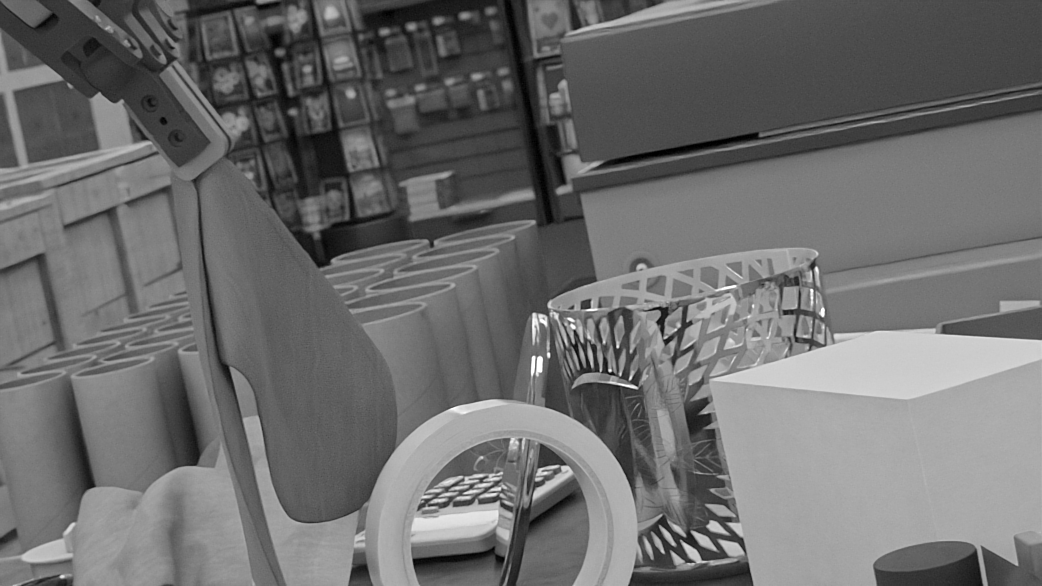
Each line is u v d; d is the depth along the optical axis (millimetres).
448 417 953
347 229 10683
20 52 7390
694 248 1735
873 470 861
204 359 963
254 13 10681
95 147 7836
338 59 10638
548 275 10160
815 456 892
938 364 885
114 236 4838
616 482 968
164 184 5122
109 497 1167
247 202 954
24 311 4099
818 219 1716
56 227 4236
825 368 922
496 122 12528
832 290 1653
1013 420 851
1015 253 1640
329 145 10715
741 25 1732
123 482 1617
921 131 1693
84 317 4614
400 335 1601
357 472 992
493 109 12521
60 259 4230
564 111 7296
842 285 1654
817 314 1060
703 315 1031
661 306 1031
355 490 992
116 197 4832
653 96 1747
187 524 1144
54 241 4218
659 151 1801
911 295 1643
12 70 7313
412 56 12558
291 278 970
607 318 1042
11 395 1628
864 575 882
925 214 1701
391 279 1822
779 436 910
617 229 1743
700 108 1741
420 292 1746
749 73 1732
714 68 1737
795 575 924
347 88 10668
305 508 975
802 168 1712
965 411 843
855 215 1711
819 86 1723
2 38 7283
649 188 1735
